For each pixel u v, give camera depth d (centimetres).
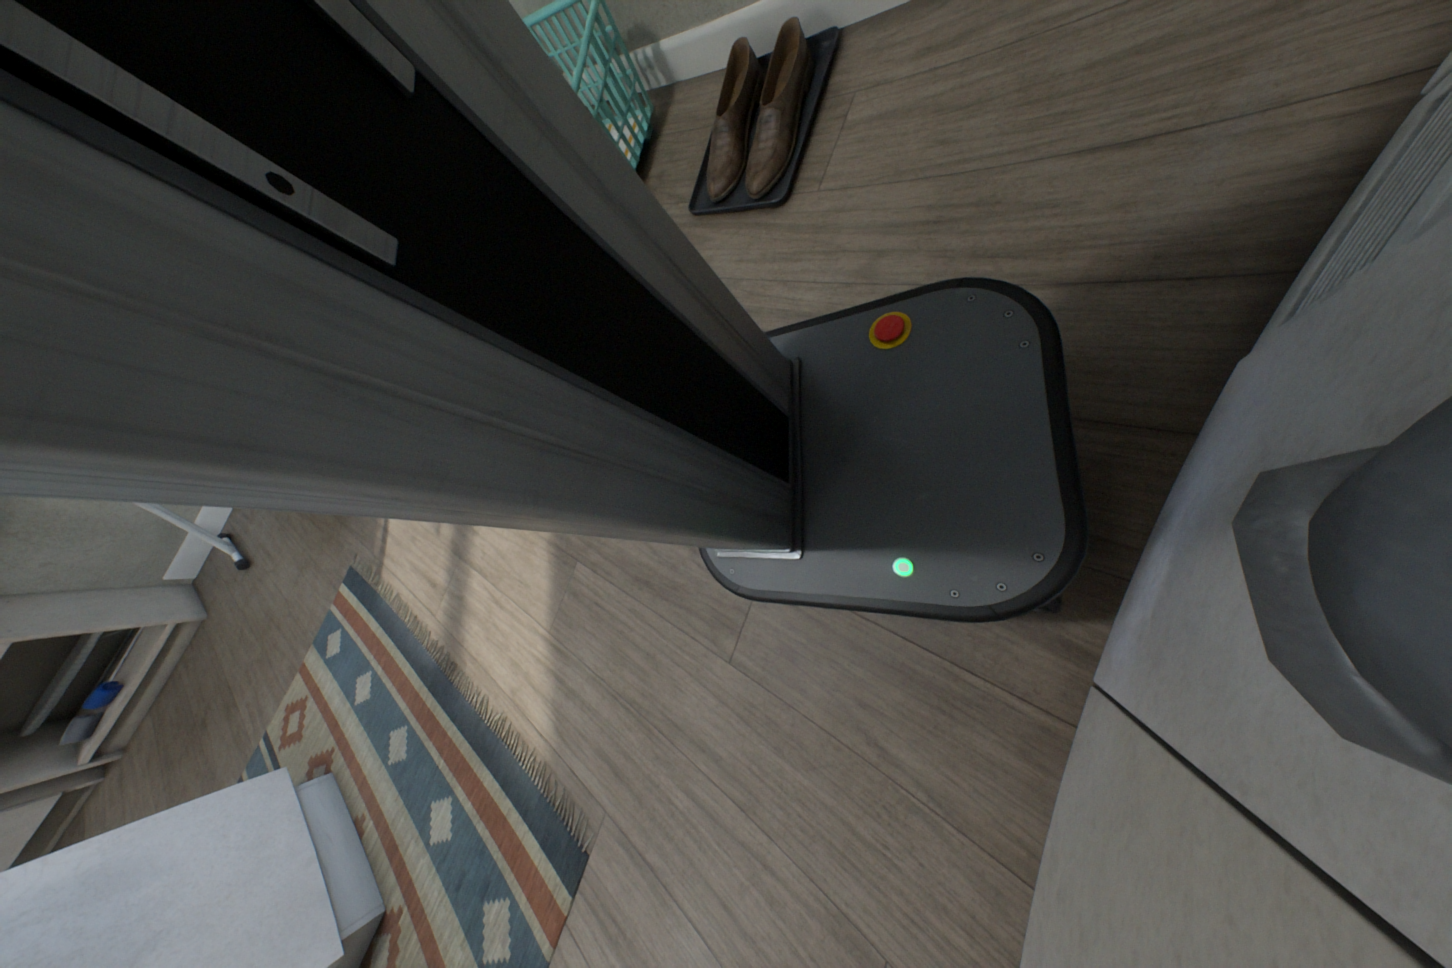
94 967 98.8
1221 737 28.1
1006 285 48.3
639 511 28.4
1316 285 51.2
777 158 95.3
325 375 15.2
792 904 69.4
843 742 69.3
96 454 11.9
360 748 137.0
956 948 59.7
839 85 94.8
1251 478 35.9
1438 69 54.9
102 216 12.5
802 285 89.7
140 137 13.2
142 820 119.2
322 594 173.5
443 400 18.2
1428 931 17.9
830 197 90.4
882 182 85.1
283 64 15.7
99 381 12.0
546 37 117.4
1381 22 59.8
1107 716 43.0
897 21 90.7
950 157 79.4
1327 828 21.3
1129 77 69.2
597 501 25.2
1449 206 38.8
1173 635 36.6
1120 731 39.6
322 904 110.8
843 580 50.4
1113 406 61.1
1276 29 63.4
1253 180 60.6
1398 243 41.5
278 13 15.9
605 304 27.2
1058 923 42.2
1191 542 39.9
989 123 77.4
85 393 11.9
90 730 215.8
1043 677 59.1
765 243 96.8
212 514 236.4
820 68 97.8
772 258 95.0
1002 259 71.6
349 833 127.4
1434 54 57.5
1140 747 35.8
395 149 17.9
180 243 13.3
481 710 114.7
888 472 50.2
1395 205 46.7
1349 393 31.0
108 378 12.1
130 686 213.8
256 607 198.8
